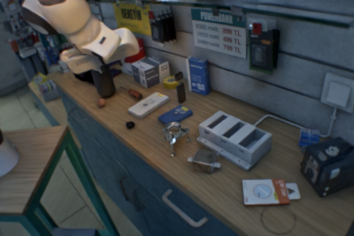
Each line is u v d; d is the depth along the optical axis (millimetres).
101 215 1183
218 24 738
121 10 1115
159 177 687
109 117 856
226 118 678
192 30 842
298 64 603
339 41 497
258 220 473
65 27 497
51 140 852
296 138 644
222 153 626
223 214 498
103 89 940
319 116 620
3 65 3268
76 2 471
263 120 727
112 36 572
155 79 991
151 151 687
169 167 629
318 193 485
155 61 1007
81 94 1032
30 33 2612
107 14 1244
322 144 501
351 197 471
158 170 650
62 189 1786
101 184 1575
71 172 1927
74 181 1842
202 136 683
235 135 616
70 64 657
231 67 788
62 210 1626
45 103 2085
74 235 1183
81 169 1001
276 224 458
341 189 484
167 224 853
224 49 768
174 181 603
